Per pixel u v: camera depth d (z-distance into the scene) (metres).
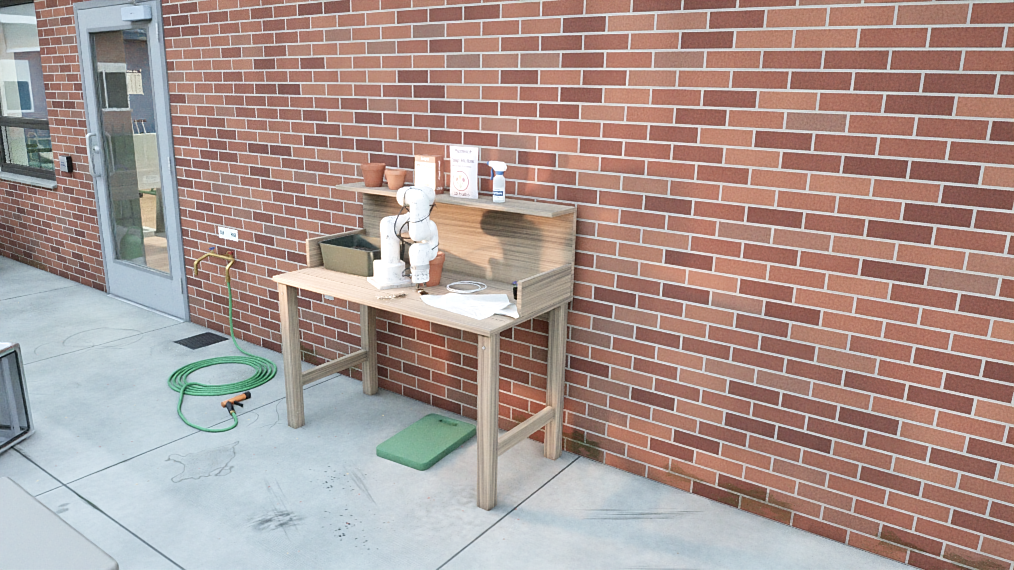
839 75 2.314
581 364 3.129
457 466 3.117
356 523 2.686
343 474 3.029
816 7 2.312
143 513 2.706
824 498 2.623
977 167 2.143
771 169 2.500
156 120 4.667
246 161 4.213
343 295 2.990
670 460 2.968
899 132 2.247
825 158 2.390
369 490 2.912
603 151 2.862
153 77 4.594
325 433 3.387
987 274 2.184
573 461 3.183
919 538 2.454
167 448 3.204
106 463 3.058
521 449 3.279
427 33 3.251
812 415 2.589
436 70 3.263
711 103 2.574
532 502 2.854
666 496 2.914
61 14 5.161
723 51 2.512
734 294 2.668
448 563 2.469
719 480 2.856
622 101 2.771
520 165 3.104
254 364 4.196
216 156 4.378
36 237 6.179
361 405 3.699
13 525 1.605
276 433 3.374
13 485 1.768
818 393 2.560
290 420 3.430
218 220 4.501
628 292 2.925
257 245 4.315
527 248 3.104
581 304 3.067
